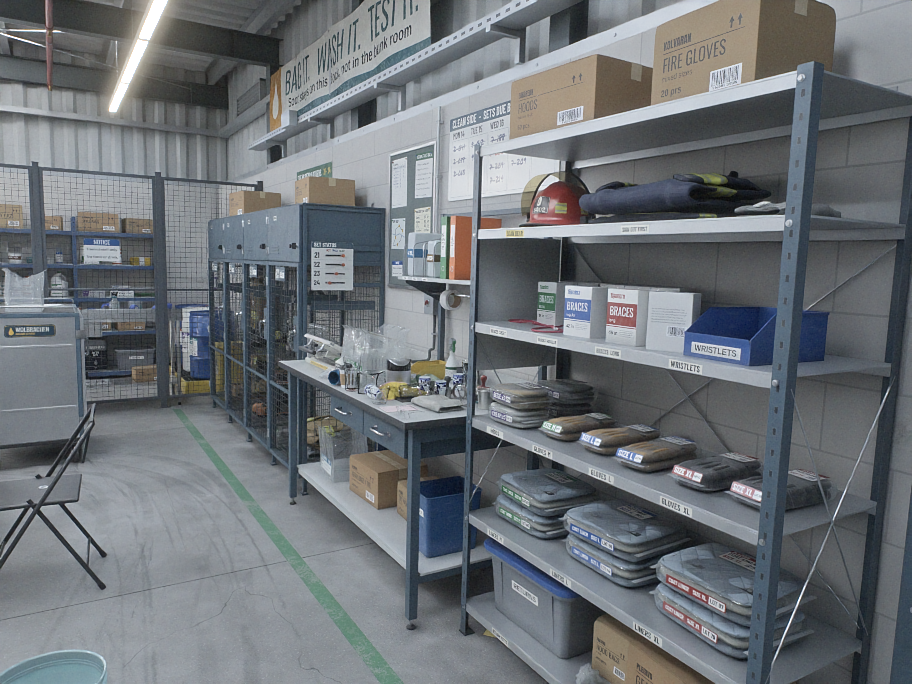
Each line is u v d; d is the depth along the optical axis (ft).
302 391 14.207
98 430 19.128
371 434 9.971
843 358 6.091
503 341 9.095
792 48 5.643
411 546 9.092
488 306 8.903
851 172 6.127
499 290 8.964
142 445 17.762
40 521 12.604
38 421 15.510
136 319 21.567
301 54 18.741
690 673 6.464
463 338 12.067
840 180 6.215
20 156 25.653
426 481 10.281
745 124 6.587
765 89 5.048
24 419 15.363
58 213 26.111
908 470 5.811
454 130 12.001
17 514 12.906
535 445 7.661
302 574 10.787
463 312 12.032
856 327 6.142
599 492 9.166
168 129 27.798
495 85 10.994
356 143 15.895
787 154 6.650
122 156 27.441
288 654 8.609
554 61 9.702
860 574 6.197
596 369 9.123
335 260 14.160
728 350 5.583
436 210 12.539
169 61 27.251
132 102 27.454
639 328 6.551
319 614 9.595
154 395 24.041
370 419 9.982
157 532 12.256
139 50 17.472
